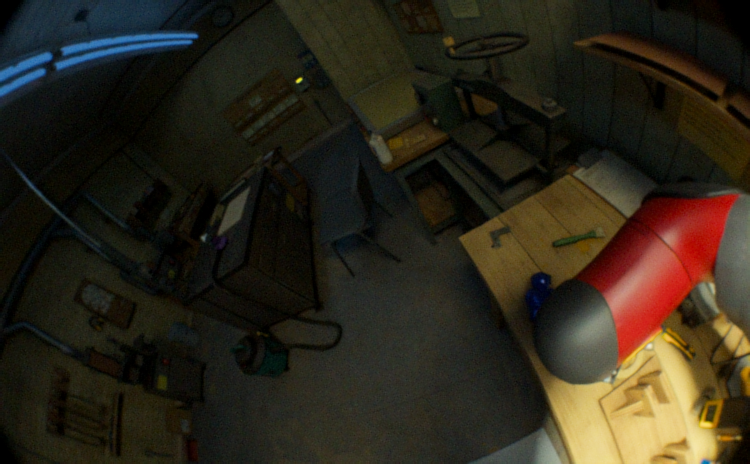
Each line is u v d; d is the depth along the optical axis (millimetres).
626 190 467
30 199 919
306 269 1946
